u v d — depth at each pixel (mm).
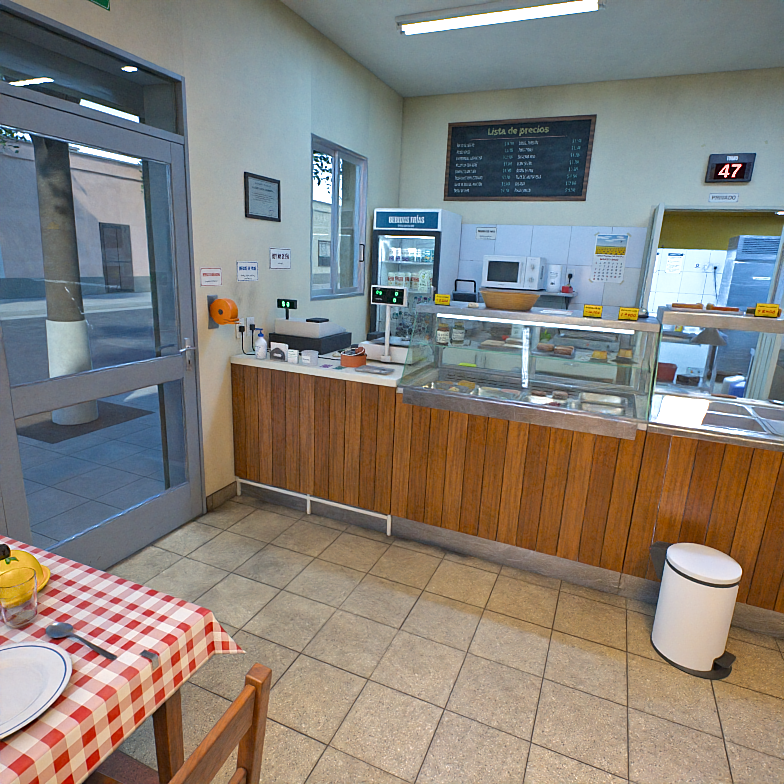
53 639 1051
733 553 2228
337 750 1650
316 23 3363
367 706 1818
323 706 1809
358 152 4192
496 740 1711
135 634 1075
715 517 2225
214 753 734
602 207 4356
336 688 1887
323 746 1662
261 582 2475
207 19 2603
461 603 2389
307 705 1810
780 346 4062
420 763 1621
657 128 4085
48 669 957
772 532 2151
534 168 4495
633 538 2382
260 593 2393
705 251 7807
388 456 2811
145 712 1010
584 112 4261
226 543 2788
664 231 10206
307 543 2825
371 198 4513
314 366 2929
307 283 3773
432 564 2684
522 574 2634
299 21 3272
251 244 3147
